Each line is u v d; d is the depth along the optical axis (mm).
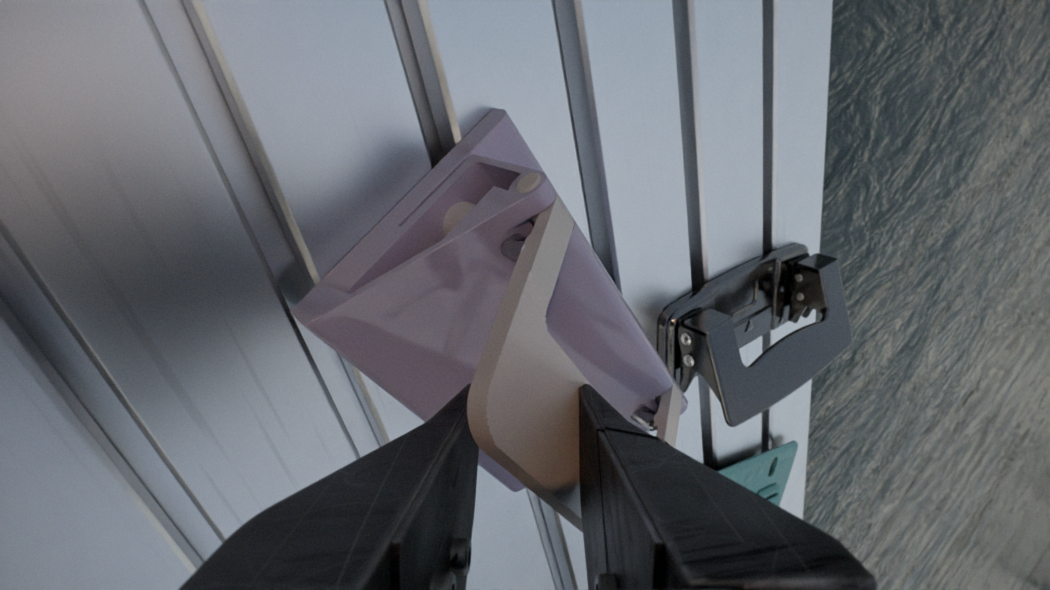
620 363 171
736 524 72
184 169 126
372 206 154
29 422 122
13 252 121
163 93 119
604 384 176
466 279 141
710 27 209
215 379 143
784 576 61
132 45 114
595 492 108
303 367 156
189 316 135
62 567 135
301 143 138
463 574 99
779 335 311
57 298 119
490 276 142
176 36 127
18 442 122
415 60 161
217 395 144
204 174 128
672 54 202
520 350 116
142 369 132
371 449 191
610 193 204
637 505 77
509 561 233
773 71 241
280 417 156
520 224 136
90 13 108
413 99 152
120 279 125
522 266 124
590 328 160
